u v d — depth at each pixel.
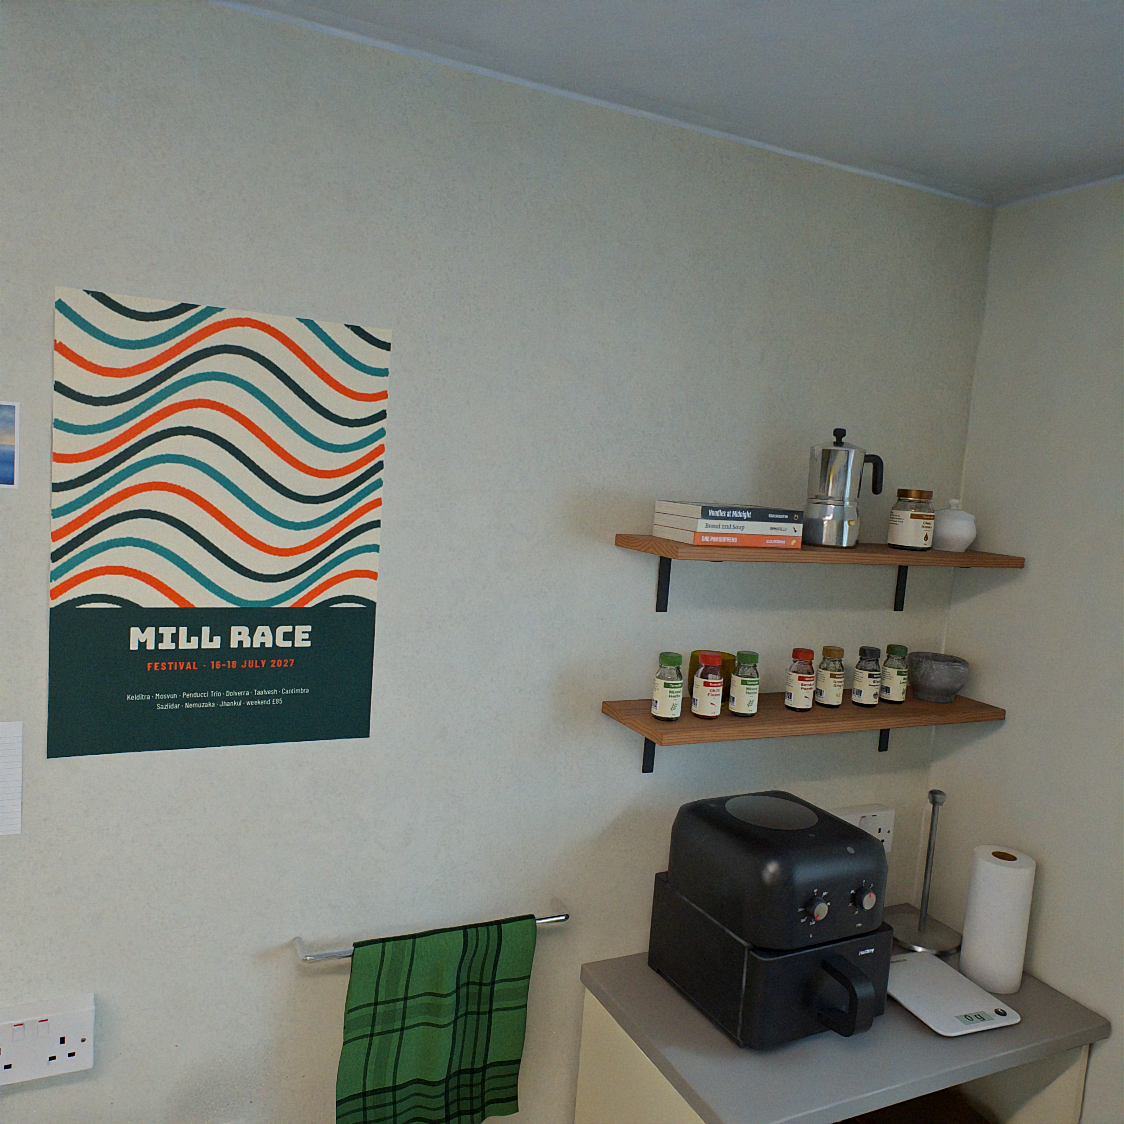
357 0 1.183
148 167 1.194
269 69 1.240
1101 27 1.114
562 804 1.575
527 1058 1.608
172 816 1.305
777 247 1.623
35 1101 1.275
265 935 1.383
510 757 1.522
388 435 1.370
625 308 1.511
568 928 1.611
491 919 1.544
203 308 1.239
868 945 1.458
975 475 1.859
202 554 1.277
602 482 1.532
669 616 1.621
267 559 1.315
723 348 1.601
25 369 1.163
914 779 1.932
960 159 1.591
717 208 1.561
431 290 1.370
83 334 1.184
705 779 1.699
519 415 1.454
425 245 1.358
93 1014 1.255
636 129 1.480
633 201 1.493
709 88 1.373
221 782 1.328
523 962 1.495
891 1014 1.546
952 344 1.827
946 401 1.839
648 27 1.197
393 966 1.401
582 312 1.479
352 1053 1.392
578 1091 1.628
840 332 1.705
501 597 1.480
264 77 1.239
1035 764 1.729
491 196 1.392
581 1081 1.619
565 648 1.541
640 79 1.359
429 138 1.342
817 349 1.687
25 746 1.215
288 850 1.382
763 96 1.387
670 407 1.570
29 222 1.146
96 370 1.195
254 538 1.304
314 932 1.415
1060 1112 1.635
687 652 1.647
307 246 1.288
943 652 1.919
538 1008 1.605
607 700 1.588
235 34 1.218
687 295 1.557
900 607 1.846
